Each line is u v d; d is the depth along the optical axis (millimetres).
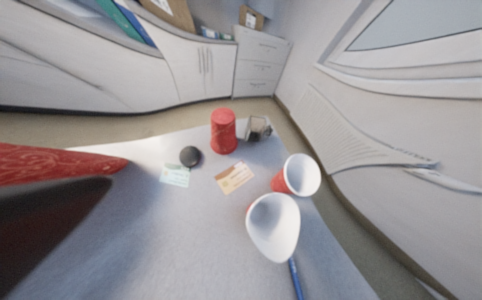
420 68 582
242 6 749
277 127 1405
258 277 138
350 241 735
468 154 512
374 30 666
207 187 210
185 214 162
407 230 676
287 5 1031
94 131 898
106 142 847
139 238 141
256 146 298
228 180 228
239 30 772
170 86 954
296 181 212
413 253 705
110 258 136
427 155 548
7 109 922
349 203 837
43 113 953
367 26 681
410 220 652
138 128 985
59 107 890
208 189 207
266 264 144
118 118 1023
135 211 154
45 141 820
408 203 629
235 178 234
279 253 89
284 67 1339
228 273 134
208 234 151
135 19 673
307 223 187
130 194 166
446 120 512
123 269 132
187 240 143
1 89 806
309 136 1179
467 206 552
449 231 600
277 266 146
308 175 181
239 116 1397
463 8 554
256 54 1045
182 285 128
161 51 707
